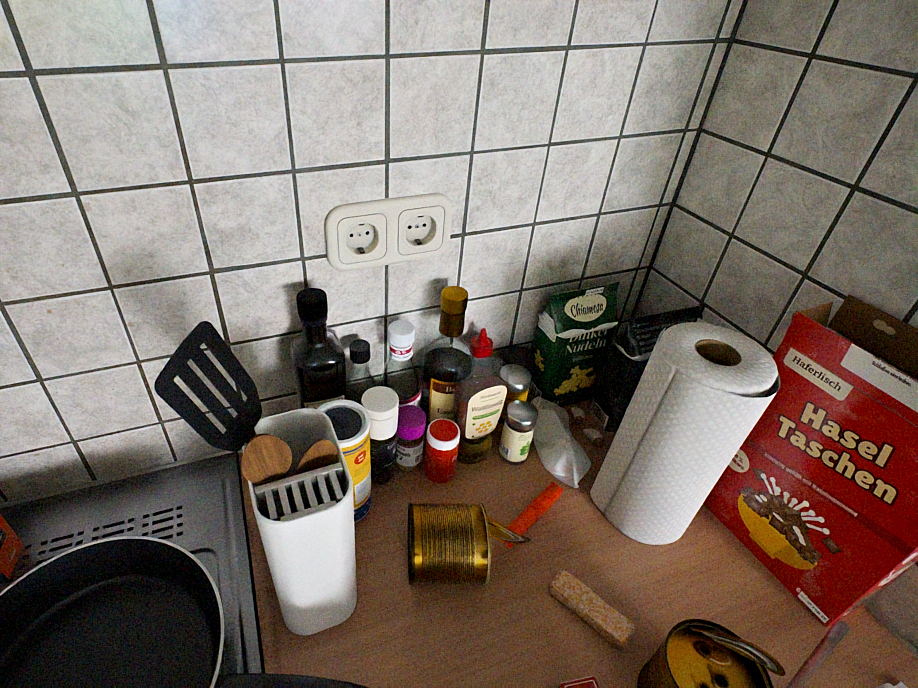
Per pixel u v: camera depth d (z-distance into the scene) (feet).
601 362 2.521
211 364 1.334
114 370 1.932
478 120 1.829
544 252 2.290
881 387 1.482
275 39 1.485
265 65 1.515
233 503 2.143
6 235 1.552
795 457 1.773
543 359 2.466
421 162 1.849
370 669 1.680
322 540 1.437
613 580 1.925
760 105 1.914
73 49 1.350
